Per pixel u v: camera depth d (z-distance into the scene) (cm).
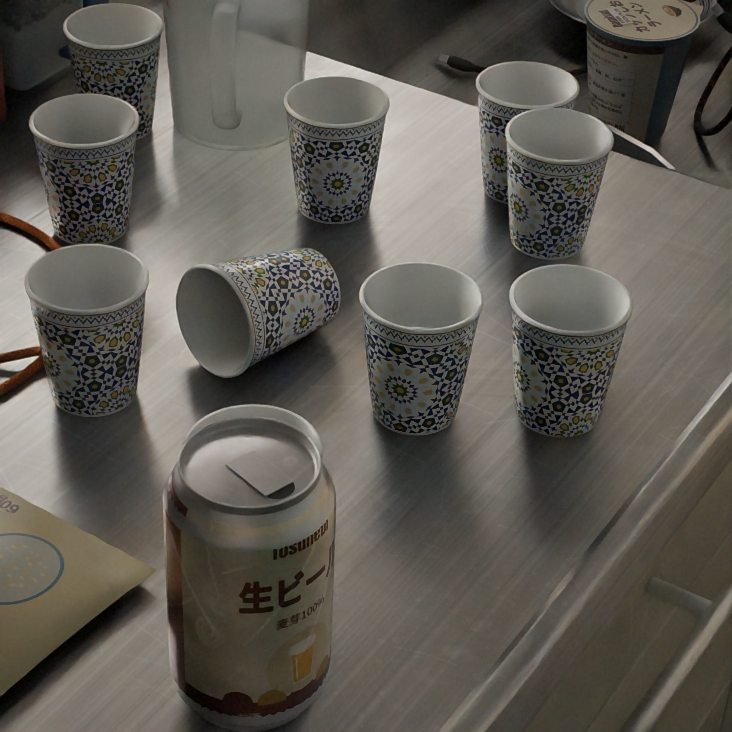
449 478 87.9
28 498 85.7
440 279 90.2
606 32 145.8
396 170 111.1
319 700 76.1
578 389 88.4
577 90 105.1
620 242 105.4
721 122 151.1
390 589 81.6
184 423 90.6
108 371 88.8
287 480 68.8
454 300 90.1
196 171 110.2
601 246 105.0
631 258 104.1
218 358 94.3
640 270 103.1
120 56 108.2
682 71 149.9
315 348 96.1
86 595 79.0
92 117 103.2
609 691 96.8
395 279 90.1
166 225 105.2
